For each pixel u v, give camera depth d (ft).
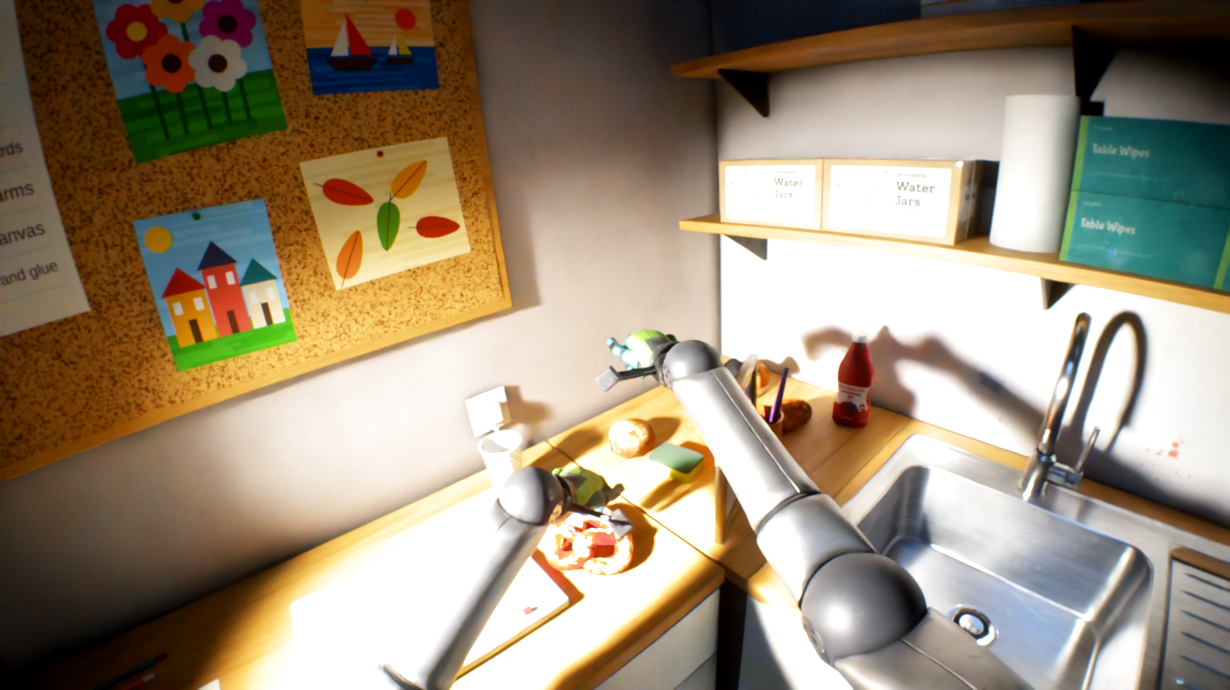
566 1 2.777
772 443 1.512
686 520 2.657
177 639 1.978
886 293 3.211
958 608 2.429
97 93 1.476
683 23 3.388
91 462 1.819
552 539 2.483
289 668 1.882
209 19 1.665
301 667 1.891
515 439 3.010
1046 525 2.291
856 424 3.272
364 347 2.547
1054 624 2.187
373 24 2.110
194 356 2.002
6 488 1.565
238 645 1.979
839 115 3.077
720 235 4.265
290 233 2.159
